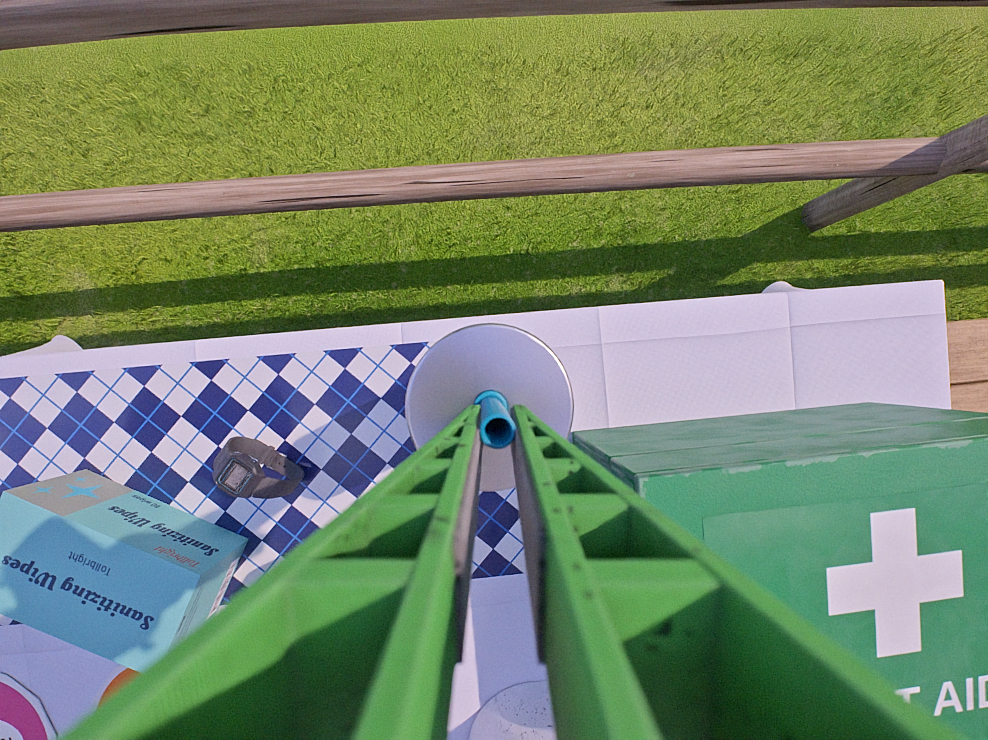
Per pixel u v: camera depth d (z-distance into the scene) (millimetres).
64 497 290
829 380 360
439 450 75
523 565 349
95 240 1031
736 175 766
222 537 325
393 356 341
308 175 735
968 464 214
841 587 211
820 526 210
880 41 1115
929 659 214
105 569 275
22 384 327
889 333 362
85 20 323
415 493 62
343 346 340
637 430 326
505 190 752
